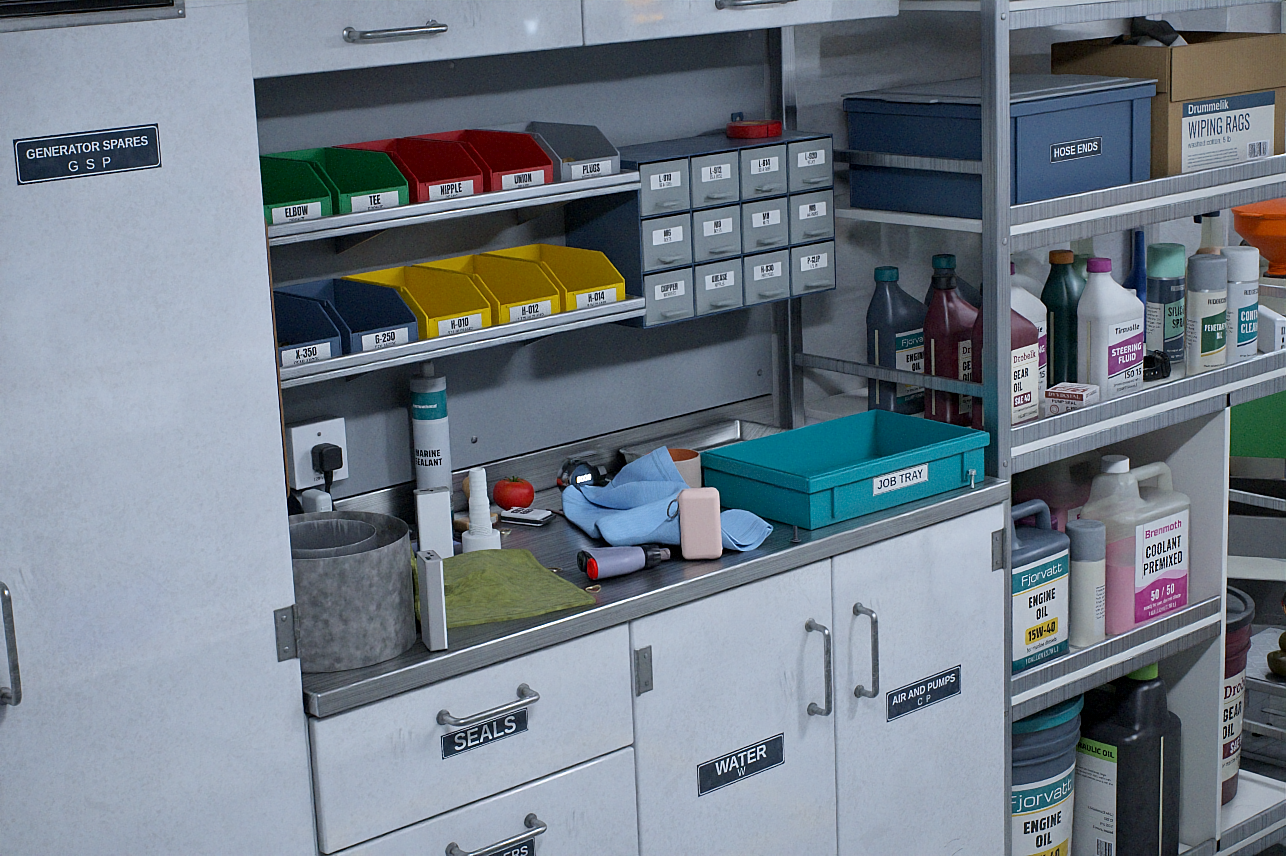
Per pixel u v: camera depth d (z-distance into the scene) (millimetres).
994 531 3253
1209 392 3622
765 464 3256
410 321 2870
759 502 3104
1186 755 3852
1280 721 4703
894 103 3373
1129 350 3520
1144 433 3520
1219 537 3717
